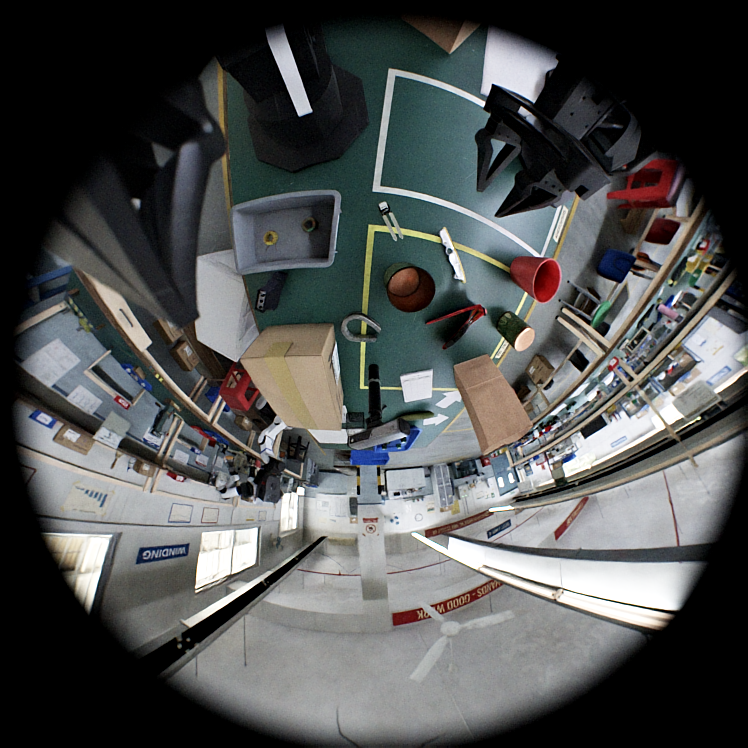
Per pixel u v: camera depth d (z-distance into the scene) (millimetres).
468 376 432
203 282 352
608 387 1664
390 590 1353
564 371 1726
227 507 1168
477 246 212
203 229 301
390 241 221
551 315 975
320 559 2591
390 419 719
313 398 340
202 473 957
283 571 1006
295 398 336
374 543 1439
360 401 597
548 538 1044
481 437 344
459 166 87
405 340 403
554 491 984
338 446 983
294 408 368
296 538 2896
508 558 762
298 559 1510
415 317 354
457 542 1809
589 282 548
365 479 2117
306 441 2895
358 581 1679
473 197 132
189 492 664
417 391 558
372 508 1815
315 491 4619
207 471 1050
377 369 448
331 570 2054
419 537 3265
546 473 3810
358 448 342
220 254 365
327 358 299
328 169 97
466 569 1589
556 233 124
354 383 518
